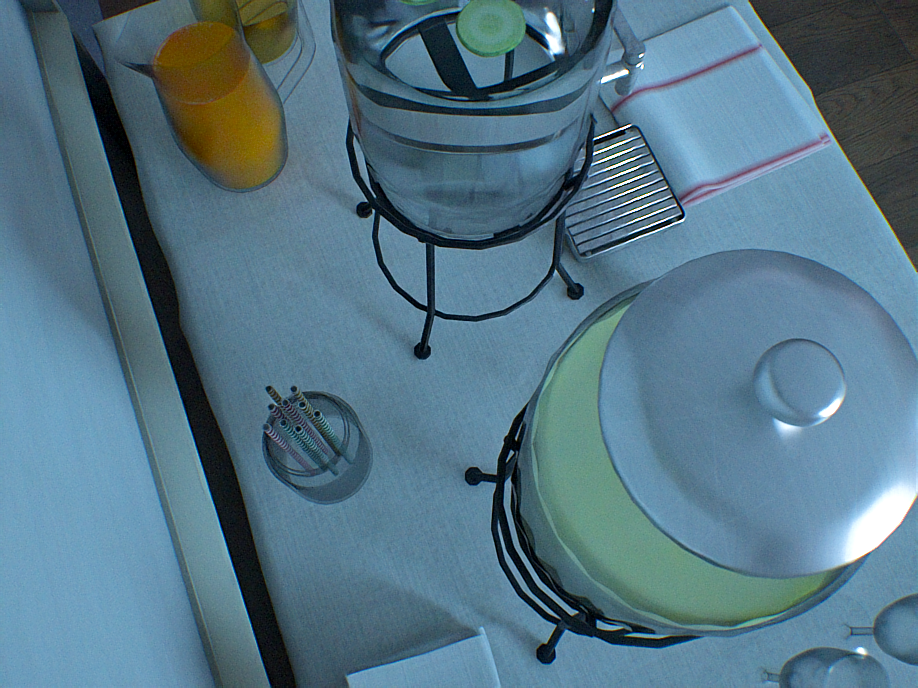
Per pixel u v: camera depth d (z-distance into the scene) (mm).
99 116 1070
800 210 885
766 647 751
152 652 562
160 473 722
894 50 1844
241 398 831
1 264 559
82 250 768
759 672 745
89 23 1896
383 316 855
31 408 520
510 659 752
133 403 739
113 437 656
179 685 588
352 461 798
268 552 786
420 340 847
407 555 782
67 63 870
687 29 953
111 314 765
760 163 897
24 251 613
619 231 862
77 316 681
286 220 891
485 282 866
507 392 829
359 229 886
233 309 860
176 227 890
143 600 585
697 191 867
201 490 733
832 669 744
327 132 923
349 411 825
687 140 901
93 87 1020
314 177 906
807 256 869
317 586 775
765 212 885
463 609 766
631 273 866
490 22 498
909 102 1801
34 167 714
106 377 696
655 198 872
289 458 812
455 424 820
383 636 760
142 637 556
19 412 500
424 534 788
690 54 942
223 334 852
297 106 934
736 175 892
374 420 822
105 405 666
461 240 663
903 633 751
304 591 774
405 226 640
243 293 866
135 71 952
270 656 886
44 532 471
